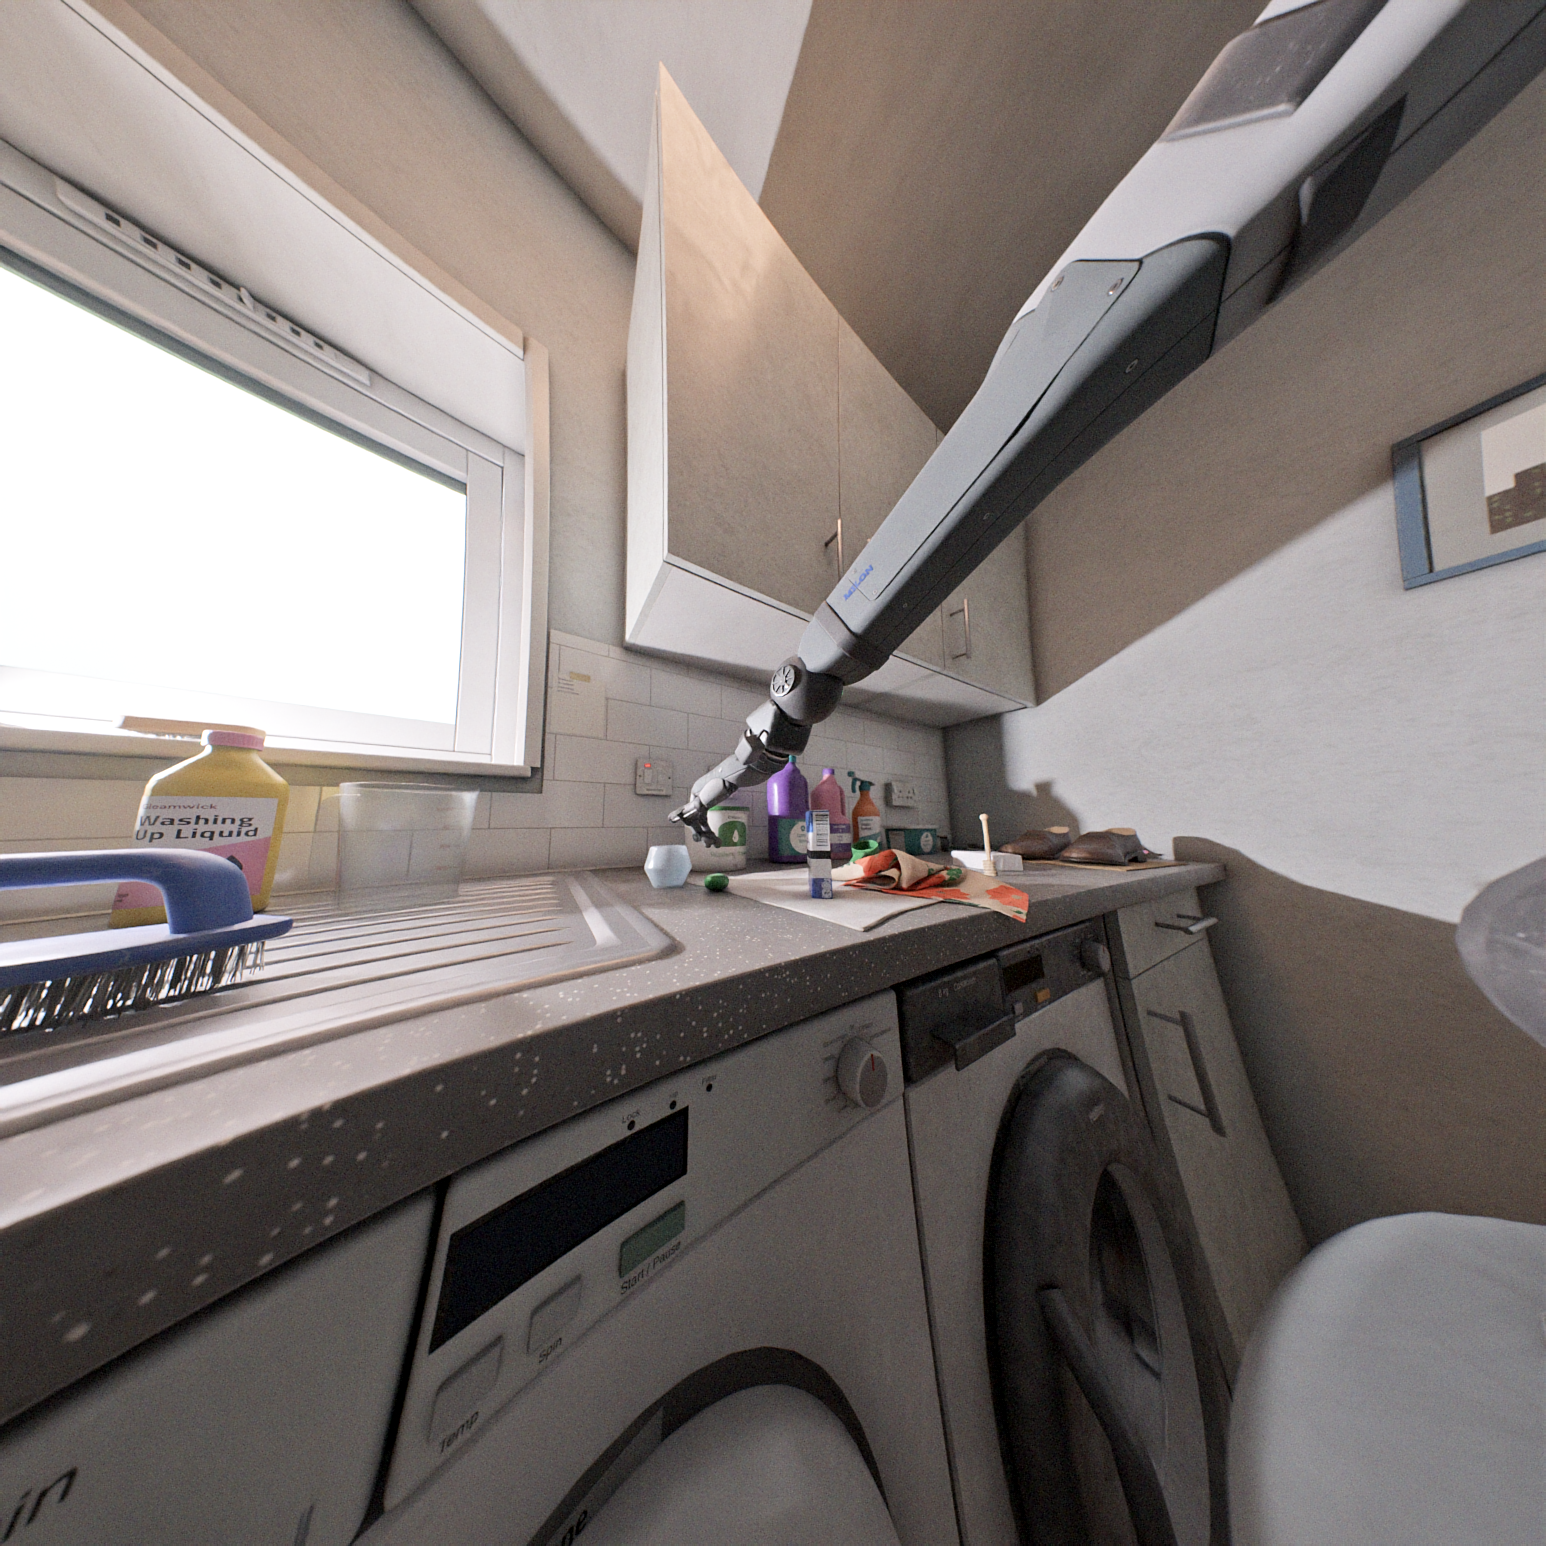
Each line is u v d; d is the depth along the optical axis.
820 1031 0.312
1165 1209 0.521
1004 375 0.214
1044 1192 0.401
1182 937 0.829
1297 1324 0.129
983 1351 0.376
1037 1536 0.359
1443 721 0.778
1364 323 0.896
